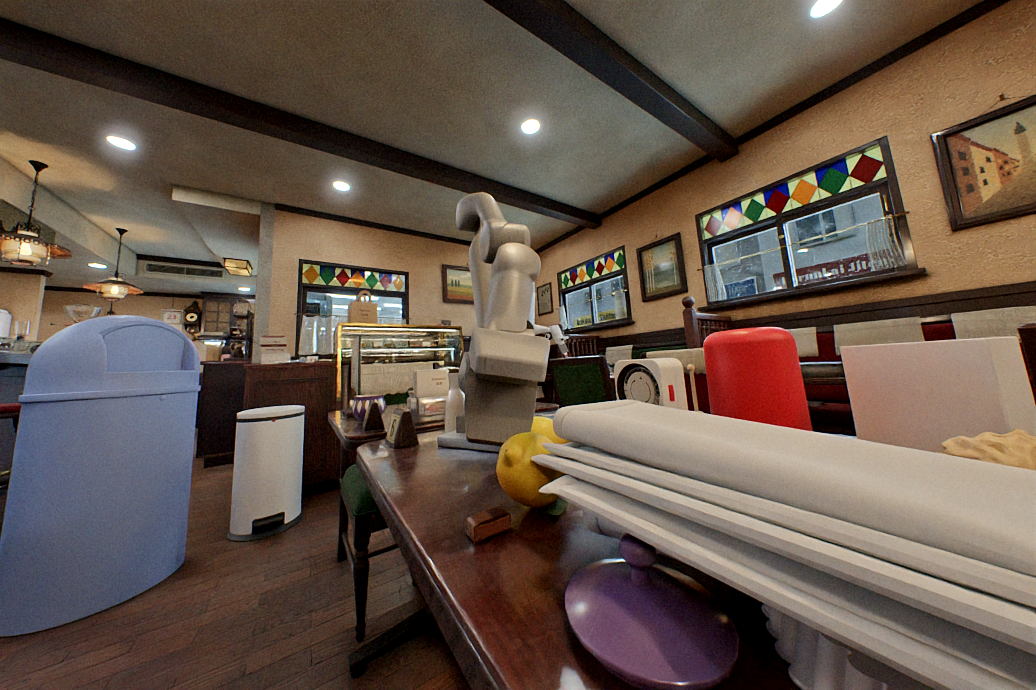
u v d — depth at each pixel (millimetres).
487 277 605
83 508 1072
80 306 4778
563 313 4410
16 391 2419
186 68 1852
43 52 1614
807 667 114
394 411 561
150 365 1312
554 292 4690
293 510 1662
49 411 1074
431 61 1885
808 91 2243
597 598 143
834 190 2238
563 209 3613
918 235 1886
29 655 908
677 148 2781
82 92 1969
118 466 1136
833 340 2095
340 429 725
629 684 120
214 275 4891
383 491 331
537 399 4450
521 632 145
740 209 2728
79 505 1068
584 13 1669
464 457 438
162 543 1227
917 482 123
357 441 632
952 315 1728
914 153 1907
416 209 3598
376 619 975
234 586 1166
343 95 2084
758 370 361
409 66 1909
